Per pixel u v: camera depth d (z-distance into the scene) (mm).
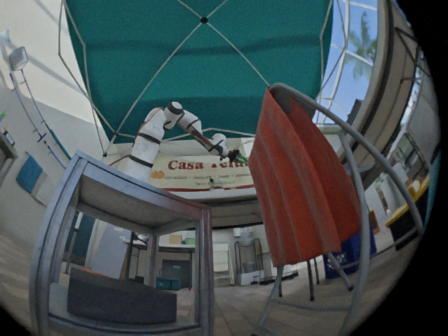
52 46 1501
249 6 1287
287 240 312
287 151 373
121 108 2102
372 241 350
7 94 882
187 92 2035
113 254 2044
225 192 784
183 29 1647
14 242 619
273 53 1617
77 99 2428
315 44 1290
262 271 1659
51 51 1516
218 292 1269
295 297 455
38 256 126
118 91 1914
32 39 1030
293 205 309
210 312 236
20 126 1179
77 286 166
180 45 1743
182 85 1995
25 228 992
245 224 1114
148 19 1432
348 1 936
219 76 1945
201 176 1570
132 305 205
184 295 1144
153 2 1297
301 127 384
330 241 160
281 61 1643
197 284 310
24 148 1255
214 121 2250
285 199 338
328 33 1023
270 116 446
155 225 635
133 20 1379
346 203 192
